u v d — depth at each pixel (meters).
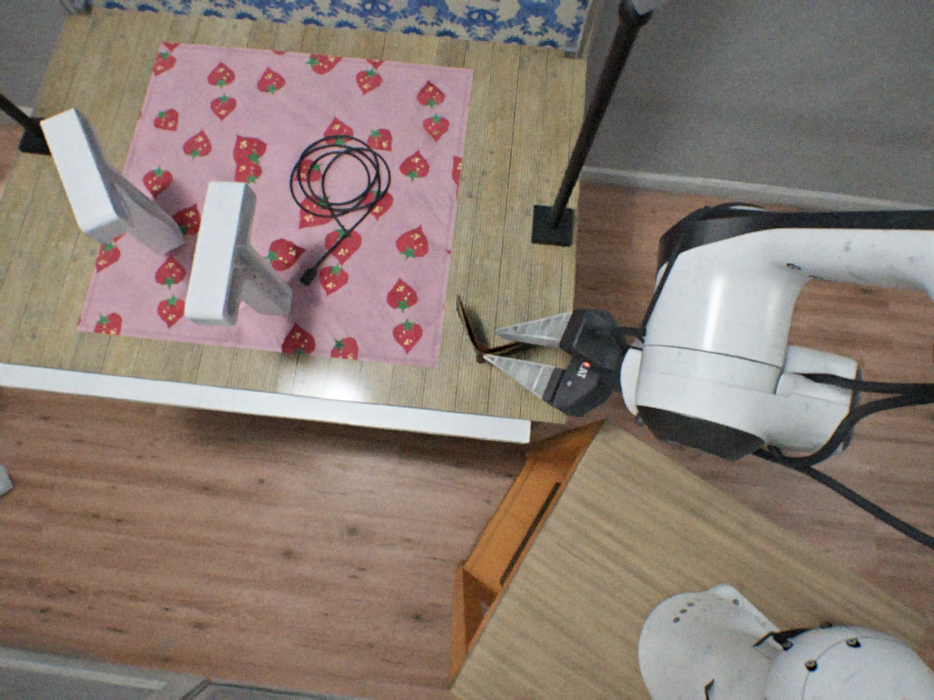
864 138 1.288
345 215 0.788
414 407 0.720
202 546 1.341
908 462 1.409
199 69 0.850
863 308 1.516
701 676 0.509
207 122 0.825
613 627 0.636
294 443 1.407
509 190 0.802
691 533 0.663
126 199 0.635
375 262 0.770
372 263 0.770
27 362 0.730
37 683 1.150
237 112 0.830
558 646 0.630
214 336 0.741
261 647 1.285
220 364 0.732
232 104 0.834
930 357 1.482
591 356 0.488
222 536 1.347
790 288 0.349
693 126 1.324
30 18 1.217
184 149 0.813
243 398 0.724
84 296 0.754
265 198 0.794
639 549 0.658
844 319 1.507
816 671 0.313
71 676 1.202
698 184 1.549
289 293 0.745
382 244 0.777
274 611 1.305
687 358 0.353
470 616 0.836
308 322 0.747
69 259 0.768
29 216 0.784
